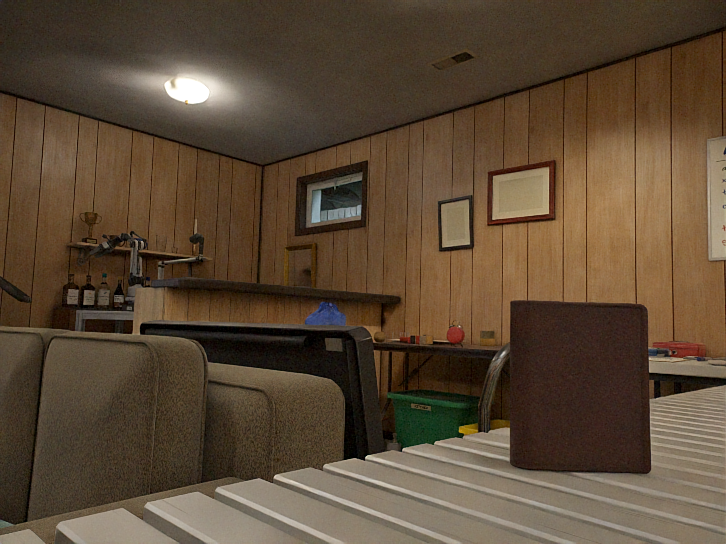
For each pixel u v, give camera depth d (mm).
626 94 3187
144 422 899
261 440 879
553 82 3495
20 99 4038
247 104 4017
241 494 272
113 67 3513
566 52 3153
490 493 292
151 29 3039
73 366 1086
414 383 4045
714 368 2117
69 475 1020
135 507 759
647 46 3078
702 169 2896
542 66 3322
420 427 3379
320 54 3242
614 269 3149
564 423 337
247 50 3225
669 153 3008
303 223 5125
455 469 331
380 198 4425
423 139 4174
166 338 944
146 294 3166
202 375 958
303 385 933
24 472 1247
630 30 2919
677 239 2946
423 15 2812
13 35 3177
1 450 1295
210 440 964
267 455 876
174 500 262
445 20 2853
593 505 273
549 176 3432
